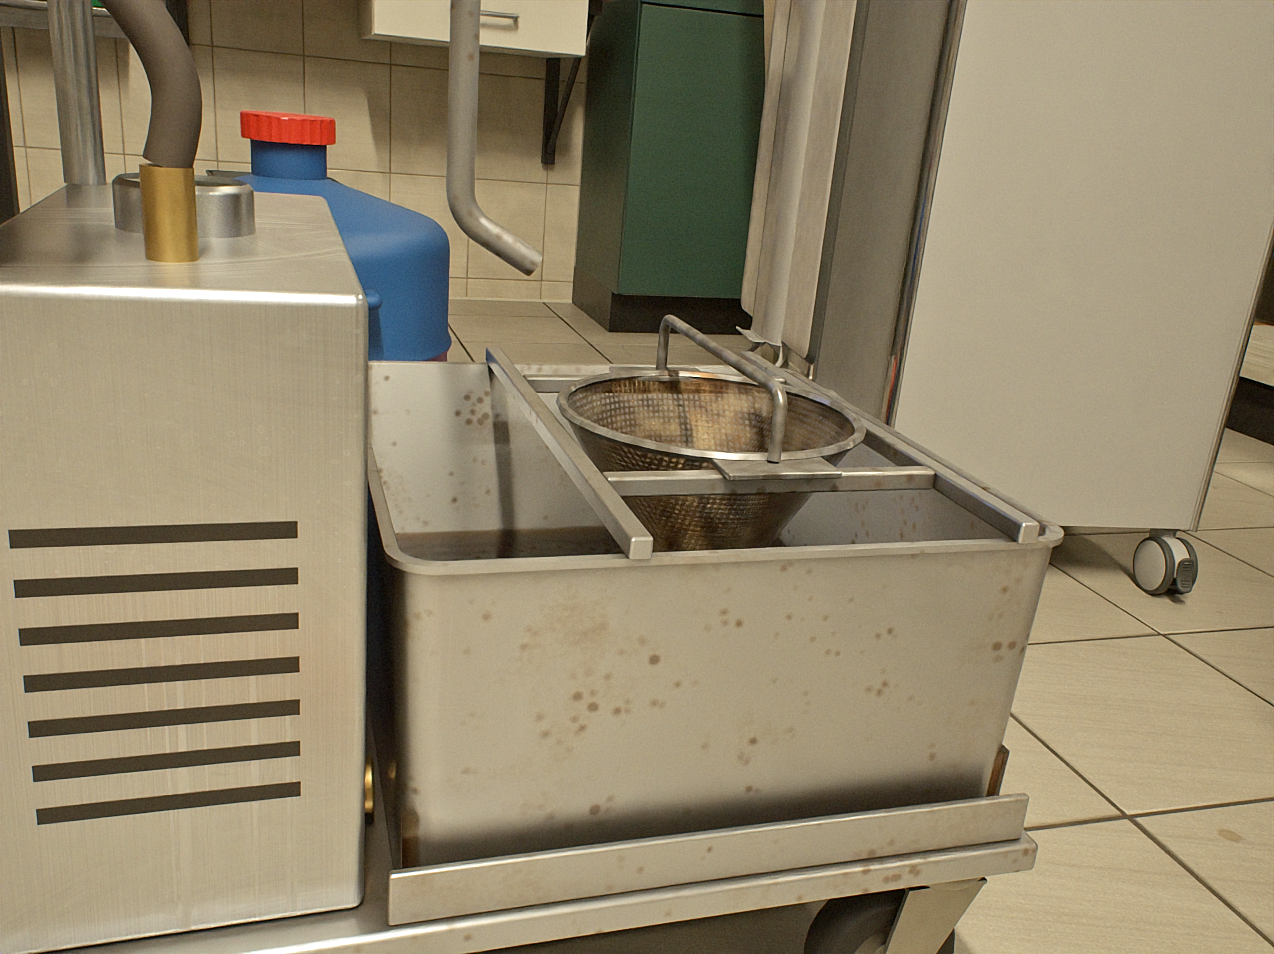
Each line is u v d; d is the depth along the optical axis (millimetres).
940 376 1294
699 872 605
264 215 671
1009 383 1310
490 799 566
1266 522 1754
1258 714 1159
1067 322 1295
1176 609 1399
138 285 442
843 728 619
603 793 586
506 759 561
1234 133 1248
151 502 467
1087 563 1521
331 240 599
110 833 511
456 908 565
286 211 698
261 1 2600
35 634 471
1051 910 840
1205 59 1216
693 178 2589
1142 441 1361
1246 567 1560
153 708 497
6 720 480
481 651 534
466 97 679
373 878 589
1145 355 1323
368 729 721
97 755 497
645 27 2444
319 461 482
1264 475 2005
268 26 2621
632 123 2509
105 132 2597
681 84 2508
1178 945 817
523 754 563
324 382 471
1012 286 1270
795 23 1327
